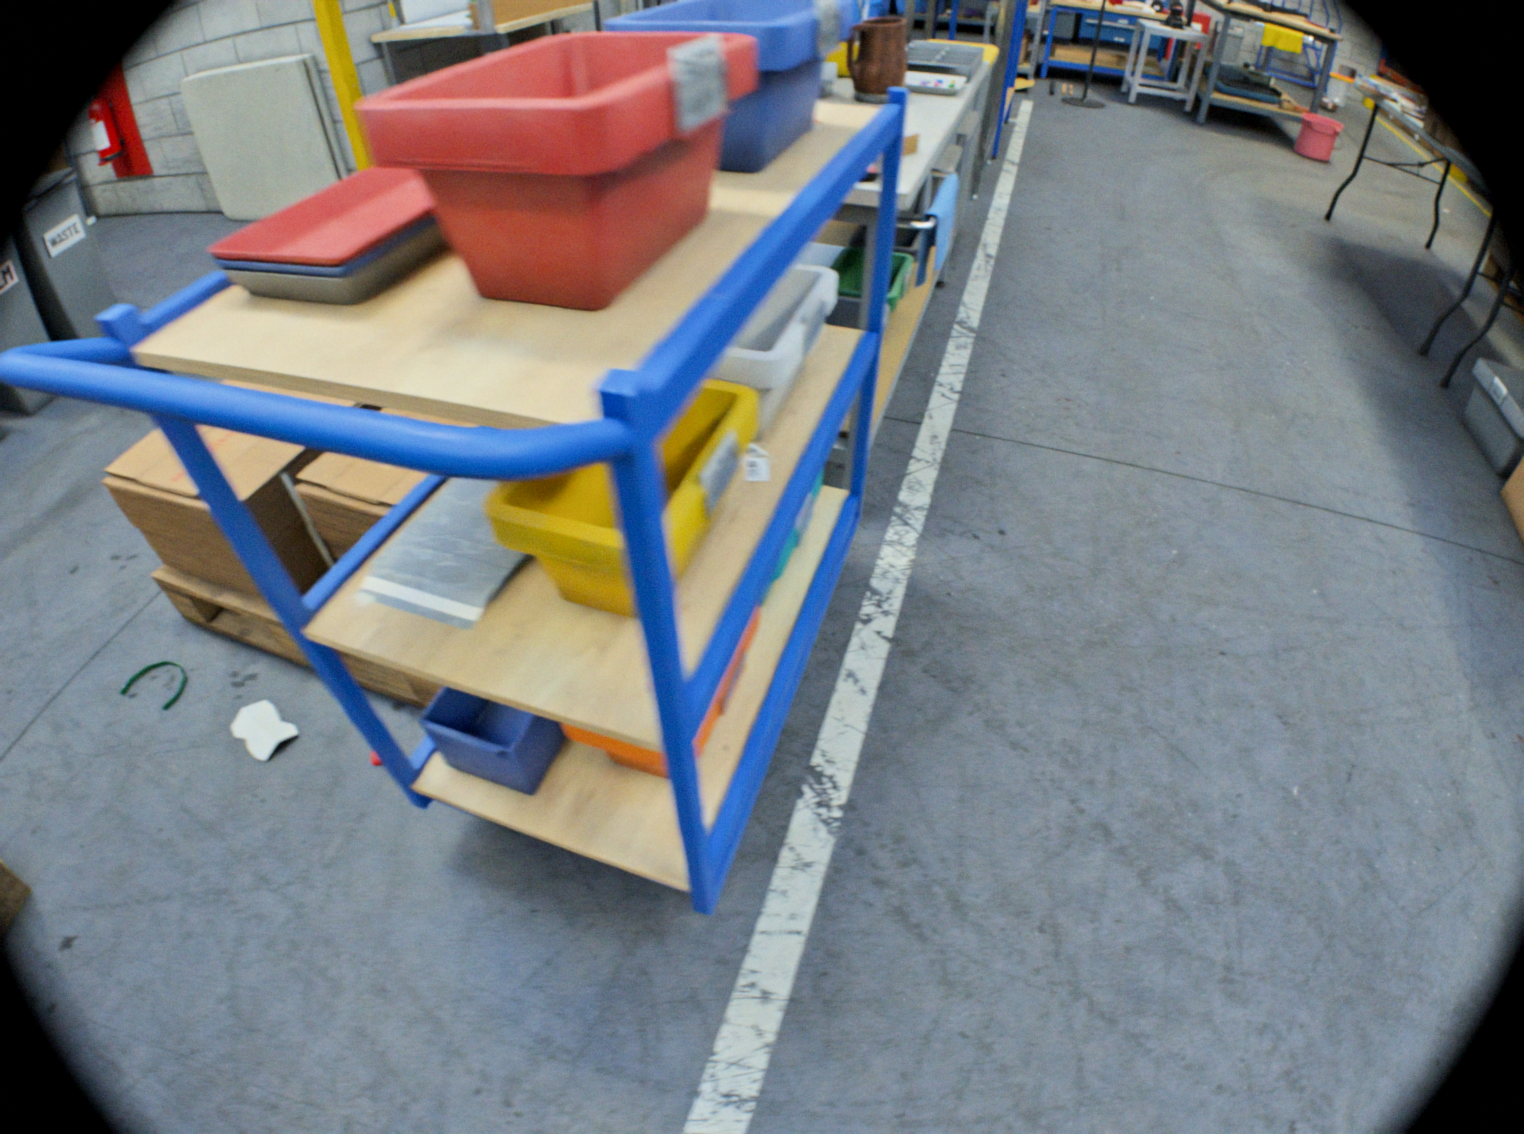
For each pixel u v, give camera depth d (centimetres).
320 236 61.9
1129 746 130.8
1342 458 193.5
